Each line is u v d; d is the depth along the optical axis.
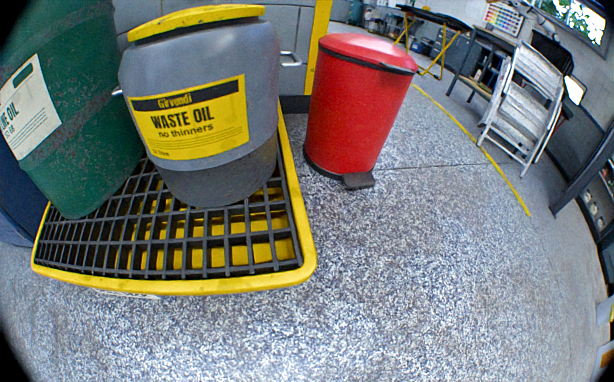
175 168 0.243
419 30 3.817
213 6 0.146
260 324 0.324
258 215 0.468
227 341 0.289
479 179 0.728
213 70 0.165
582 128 0.871
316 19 0.501
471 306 0.370
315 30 0.534
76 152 0.185
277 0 0.425
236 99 0.209
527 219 0.620
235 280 0.261
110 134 0.259
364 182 0.539
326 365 0.285
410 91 1.282
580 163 1.024
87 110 0.179
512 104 0.723
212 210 0.331
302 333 0.325
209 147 0.233
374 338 0.327
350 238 0.475
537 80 0.539
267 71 0.225
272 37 0.206
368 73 0.339
